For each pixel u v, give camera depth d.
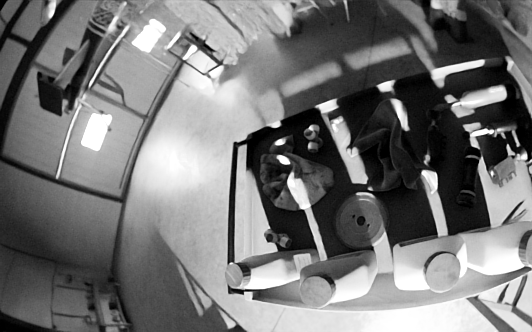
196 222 2.150
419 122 0.350
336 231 0.398
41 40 1.397
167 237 2.512
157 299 2.340
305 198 0.469
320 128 0.510
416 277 0.152
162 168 3.310
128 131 4.864
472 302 0.428
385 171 0.341
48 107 0.775
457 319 0.536
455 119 0.293
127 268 3.558
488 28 0.591
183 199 2.478
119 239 4.525
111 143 4.510
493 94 0.201
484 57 0.689
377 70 1.333
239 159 1.997
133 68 4.340
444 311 0.618
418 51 1.116
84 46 0.833
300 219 0.469
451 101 0.303
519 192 0.159
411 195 0.330
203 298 1.746
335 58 1.638
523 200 0.148
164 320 2.105
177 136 3.283
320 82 1.662
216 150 2.309
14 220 1.826
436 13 0.868
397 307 0.258
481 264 0.122
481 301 0.379
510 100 0.183
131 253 3.500
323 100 1.584
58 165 3.159
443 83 0.320
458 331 0.490
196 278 1.894
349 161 0.436
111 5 0.666
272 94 2.008
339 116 0.485
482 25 0.637
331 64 1.646
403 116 0.375
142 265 2.941
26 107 1.861
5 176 1.527
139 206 3.713
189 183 2.489
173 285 2.140
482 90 0.220
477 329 0.400
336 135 0.475
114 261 4.655
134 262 3.270
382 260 0.328
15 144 1.770
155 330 2.218
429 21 1.035
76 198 3.805
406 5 1.238
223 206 1.937
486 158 0.232
